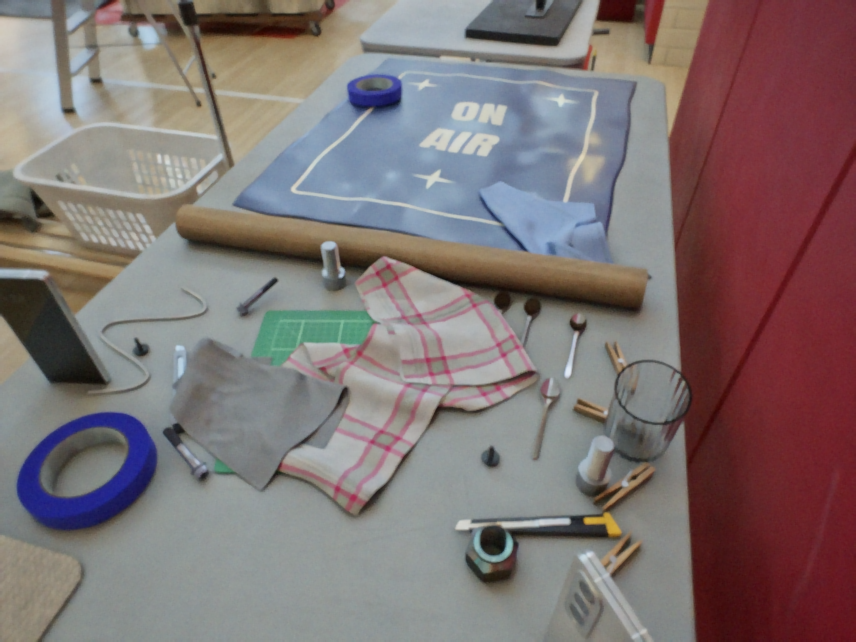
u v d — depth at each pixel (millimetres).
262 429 595
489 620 470
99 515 530
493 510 541
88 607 482
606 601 329
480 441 598
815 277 571
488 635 462
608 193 945
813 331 555
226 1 3696
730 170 961
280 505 548
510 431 606
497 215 890
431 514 539
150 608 481
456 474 570
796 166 674
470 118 1168
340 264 821
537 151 1053
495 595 484
